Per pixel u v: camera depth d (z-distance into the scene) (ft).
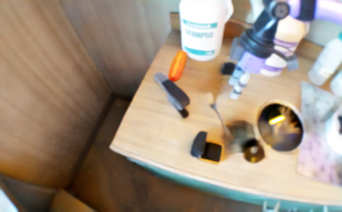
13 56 2.006
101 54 3.689
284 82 1.700
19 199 2.395
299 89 1.625
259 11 1.701
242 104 1.628
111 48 3.382
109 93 5.156
